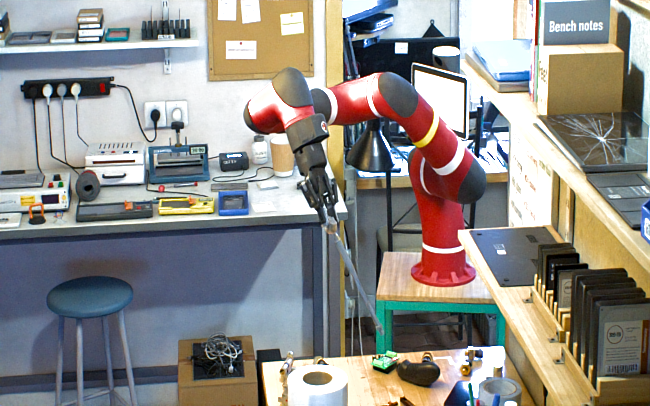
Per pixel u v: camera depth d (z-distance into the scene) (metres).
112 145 4.860
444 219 3.950
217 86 5.018
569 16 2.506
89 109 4.977
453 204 3.955
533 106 2.570
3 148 4.971
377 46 5.719
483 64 2.816
